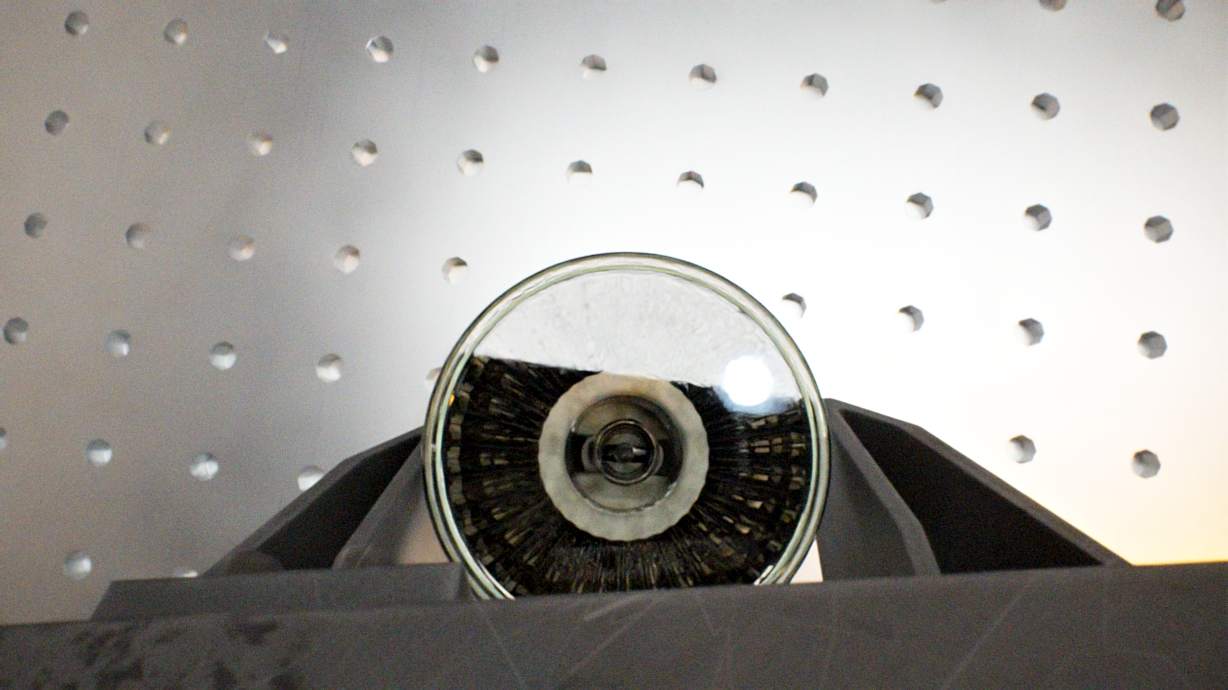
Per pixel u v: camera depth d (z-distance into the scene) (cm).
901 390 34.0
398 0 37.3
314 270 36.2
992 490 9.0
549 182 35.9
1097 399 33.4
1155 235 35.2
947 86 35.3
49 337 36.6
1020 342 35.0
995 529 9.2
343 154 36.7
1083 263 34.1
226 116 37.3
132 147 37.4
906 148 35.1
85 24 39.4
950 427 33.7
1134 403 33.3
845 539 9.5
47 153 37.6
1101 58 35.0
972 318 34.1
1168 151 34.3
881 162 35.1
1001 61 35.2
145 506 35.5
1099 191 34.3
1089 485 33.1
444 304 35.6
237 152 37.0
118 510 35.5
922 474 9.8
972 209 34.6
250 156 37.0
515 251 35.7
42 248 37.1
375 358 35.6
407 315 35.7
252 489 35.3
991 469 33.4
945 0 36.6
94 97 37.8
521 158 36.1
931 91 35.9
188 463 35.6
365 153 37.9
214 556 35.1
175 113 37.4
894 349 34.2
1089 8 35.2
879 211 34.8
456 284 35.7
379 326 35.7
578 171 37.1
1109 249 34.1
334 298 36.0
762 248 35.0
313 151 36.8
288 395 35.6
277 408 35.6
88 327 36.6
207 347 36.1
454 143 36.4
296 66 37.3
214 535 35.2
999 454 33.4
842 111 35.4
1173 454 33.0
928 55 35.5
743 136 35.6
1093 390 33.5
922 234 34.6
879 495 8.0
